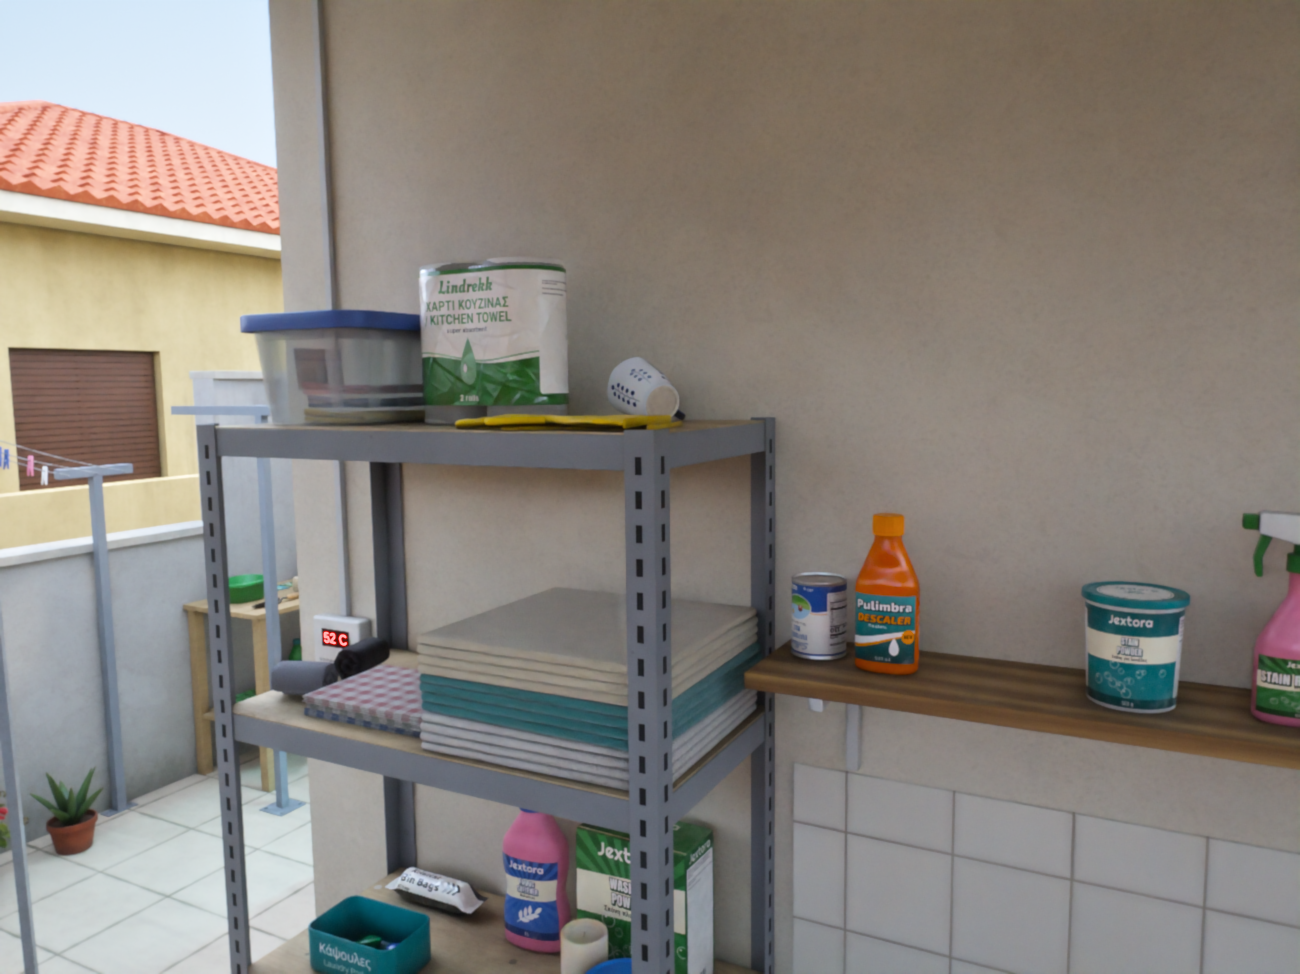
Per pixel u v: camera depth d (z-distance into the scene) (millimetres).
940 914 1329
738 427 1257
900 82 1250
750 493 1406
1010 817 1272
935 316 1259
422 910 1651
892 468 1305
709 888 1428
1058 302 1188
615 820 1116
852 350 1315
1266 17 1062
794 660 1268
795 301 1345
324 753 1333
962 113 1218
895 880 1355
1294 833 1127
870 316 1299
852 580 1347
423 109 1614
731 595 1437
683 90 1392
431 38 1591
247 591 4510
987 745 1283
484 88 1552
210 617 1414
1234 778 1151
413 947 1460
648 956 1110
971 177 1221
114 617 4219
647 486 1049
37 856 3814
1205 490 1135
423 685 1251
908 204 1261
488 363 1293
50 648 3977
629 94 1433
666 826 1104
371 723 1345
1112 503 1183
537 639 1215
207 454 1380
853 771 1375
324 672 1456
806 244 1330
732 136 1364
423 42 1600
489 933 1579
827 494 1352
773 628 1399
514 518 1611
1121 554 1184
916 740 1328
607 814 1120
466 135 1578
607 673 1116
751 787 1447
